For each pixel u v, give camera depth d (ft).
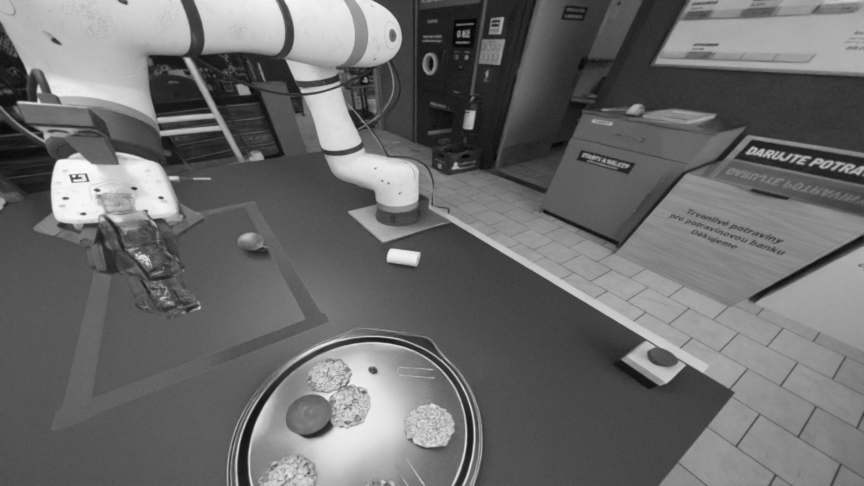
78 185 1.023
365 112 15.208
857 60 3.720
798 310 4.608
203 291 2.329
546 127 10.136
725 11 4.375
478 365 1.805
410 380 1.720
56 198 0.989
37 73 0.815
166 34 1.021
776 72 4.288
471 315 2.137
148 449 1.424
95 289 2.341
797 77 4.163
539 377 1.742
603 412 1.578
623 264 5.897
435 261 2.664
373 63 1.851
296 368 1.776
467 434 1.481
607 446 1.444
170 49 1.086
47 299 2.249
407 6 9.643
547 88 8.813
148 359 1.828
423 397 1.638
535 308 2.196
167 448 1.428
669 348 1.922
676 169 4.820
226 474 1.305
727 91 4.764
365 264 2.623
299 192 3.879
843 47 3.754
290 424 1.380
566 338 1.974
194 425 1.515
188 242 2.898
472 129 9.201
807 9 3.832
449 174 9.766
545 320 2.101
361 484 1.314
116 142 1.078
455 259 2.690
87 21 0.871
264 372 1.760
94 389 1.669
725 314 4.814
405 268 2.579
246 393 1.654
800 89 4.190
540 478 1.337
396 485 1.297
